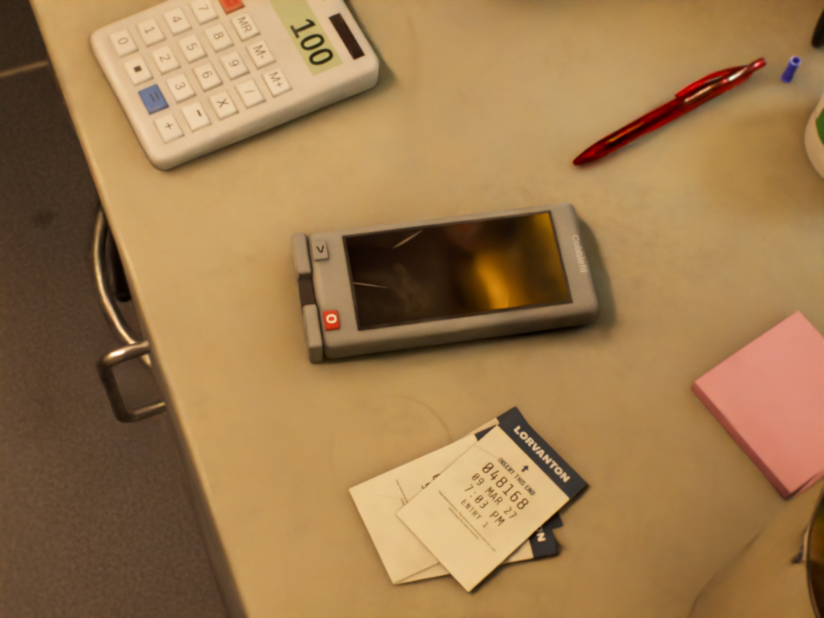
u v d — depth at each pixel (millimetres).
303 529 699
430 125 807
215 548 1043
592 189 795
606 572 699
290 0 817
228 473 709
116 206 772
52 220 1779
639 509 714
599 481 719
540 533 702
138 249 761
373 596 686
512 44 836
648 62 836
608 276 771
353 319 727
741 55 842
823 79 838
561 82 826
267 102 788
